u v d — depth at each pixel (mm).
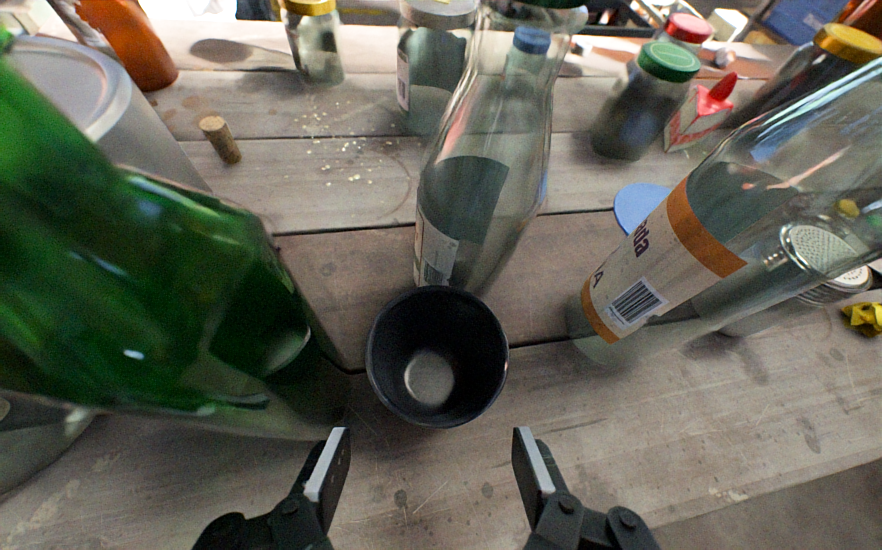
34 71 104
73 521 197
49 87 101
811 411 291
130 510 203
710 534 954
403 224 348
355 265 313
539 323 304
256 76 449
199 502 209
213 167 355
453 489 229
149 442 222
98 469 211
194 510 207
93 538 195
